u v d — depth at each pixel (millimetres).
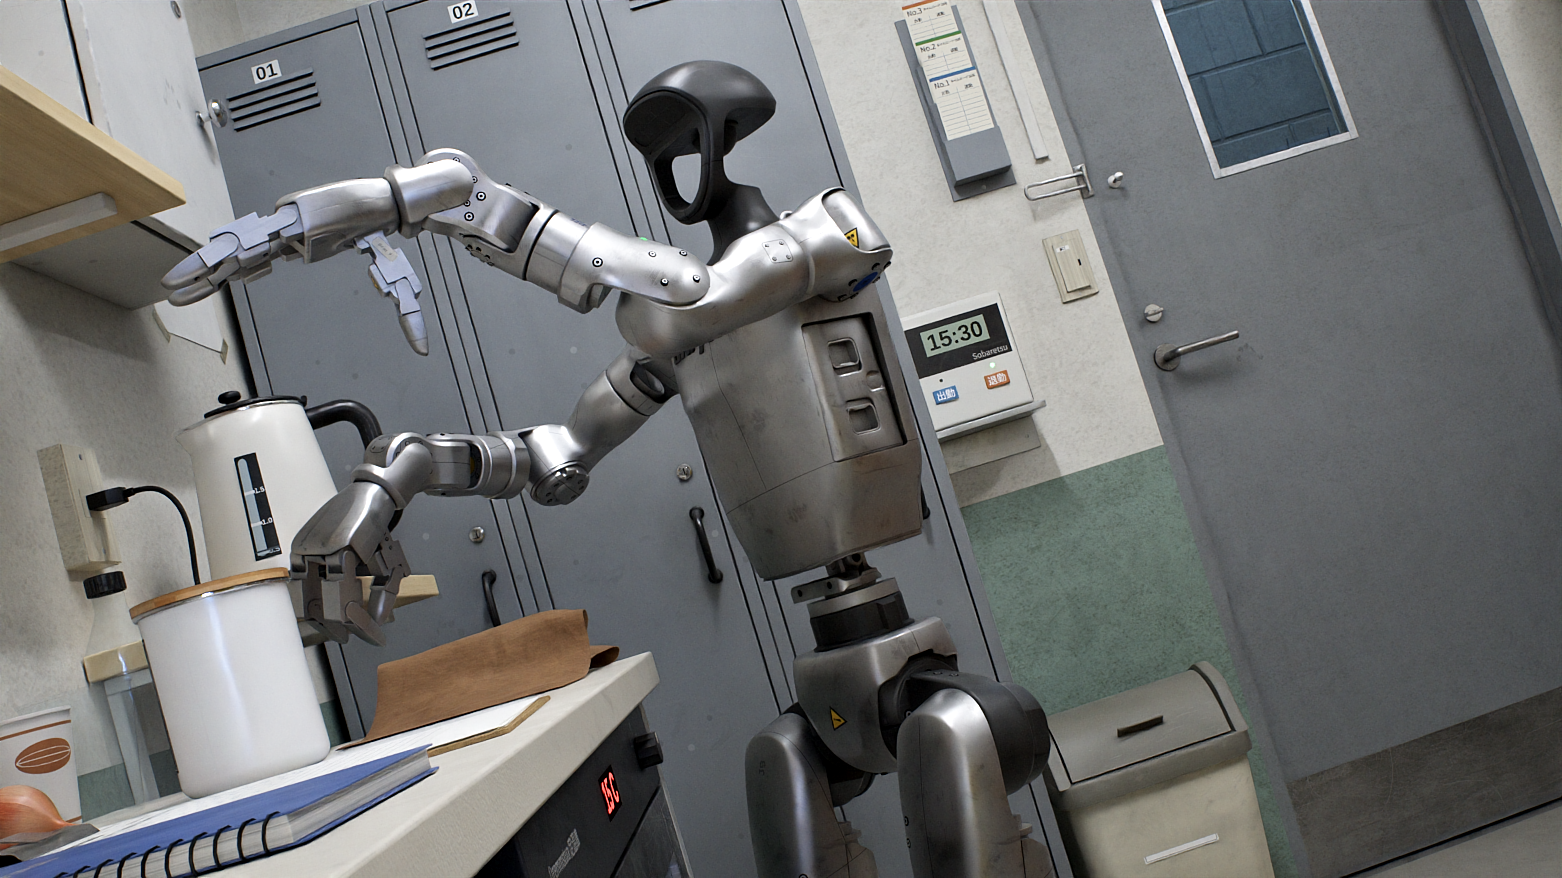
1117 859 2048
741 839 1857
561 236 1016
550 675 1094
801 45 1965
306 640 1519
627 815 941
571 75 1960
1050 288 2421
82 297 1486
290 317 1927
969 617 1886
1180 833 2051
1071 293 2415
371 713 1873
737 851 1855
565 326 1925
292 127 1954
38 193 1132
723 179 1237
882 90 2457
